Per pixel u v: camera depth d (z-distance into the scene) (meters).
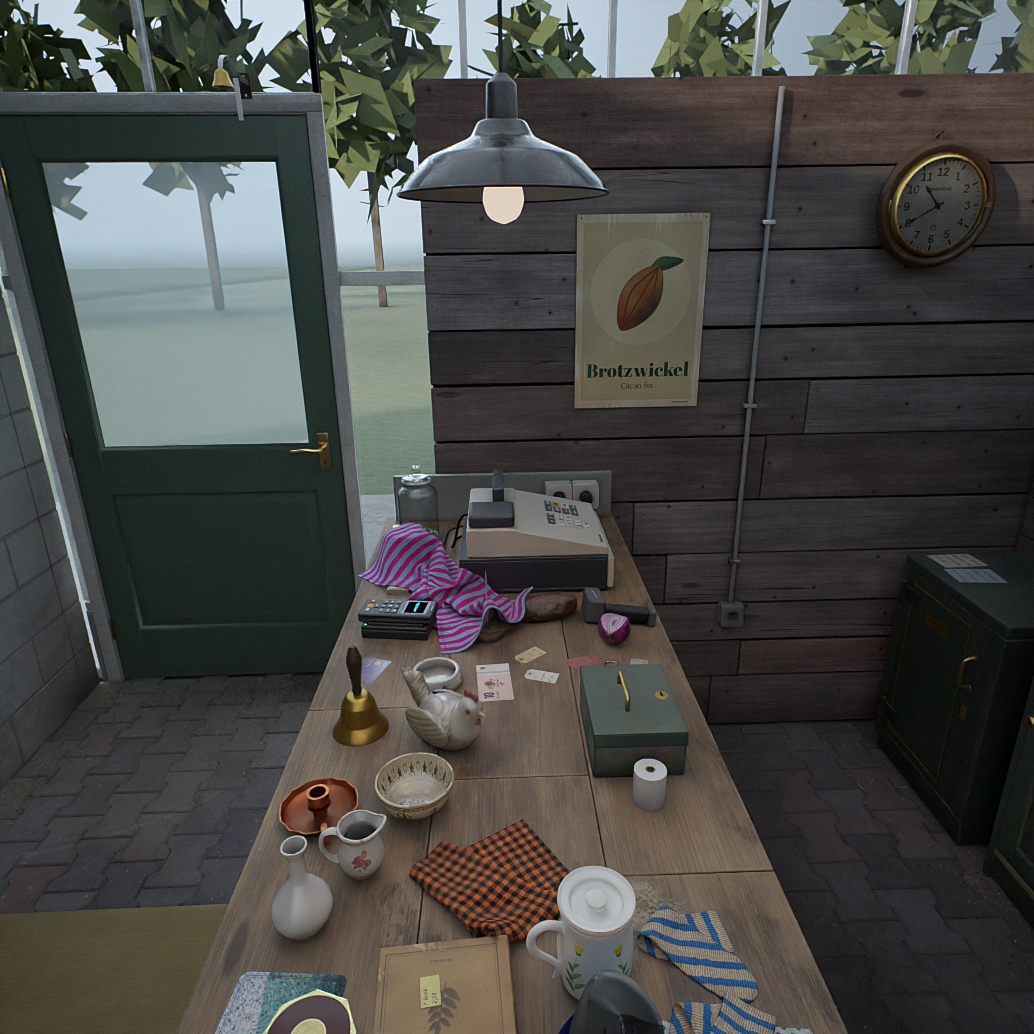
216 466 2.781
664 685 1.244
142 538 2.876
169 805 2.379
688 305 2.192
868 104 2.028
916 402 2.327
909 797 2.371
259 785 2.462
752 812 2.315
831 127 2.045
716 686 2.674
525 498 1.973
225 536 2.885
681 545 2.471
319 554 2.933
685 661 2.631
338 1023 0.780
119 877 2.106
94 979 1.802
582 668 1.298
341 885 0.960
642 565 2.495
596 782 1.139
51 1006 1.740
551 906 0.905
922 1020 1.692
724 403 2.306
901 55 2.415
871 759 2.549
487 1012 0.770
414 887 0.955
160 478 2.790
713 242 2.139
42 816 2.341
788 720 2.738
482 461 2.345
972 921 1.936
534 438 2.324
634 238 2.121
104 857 2.178
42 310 2.564
